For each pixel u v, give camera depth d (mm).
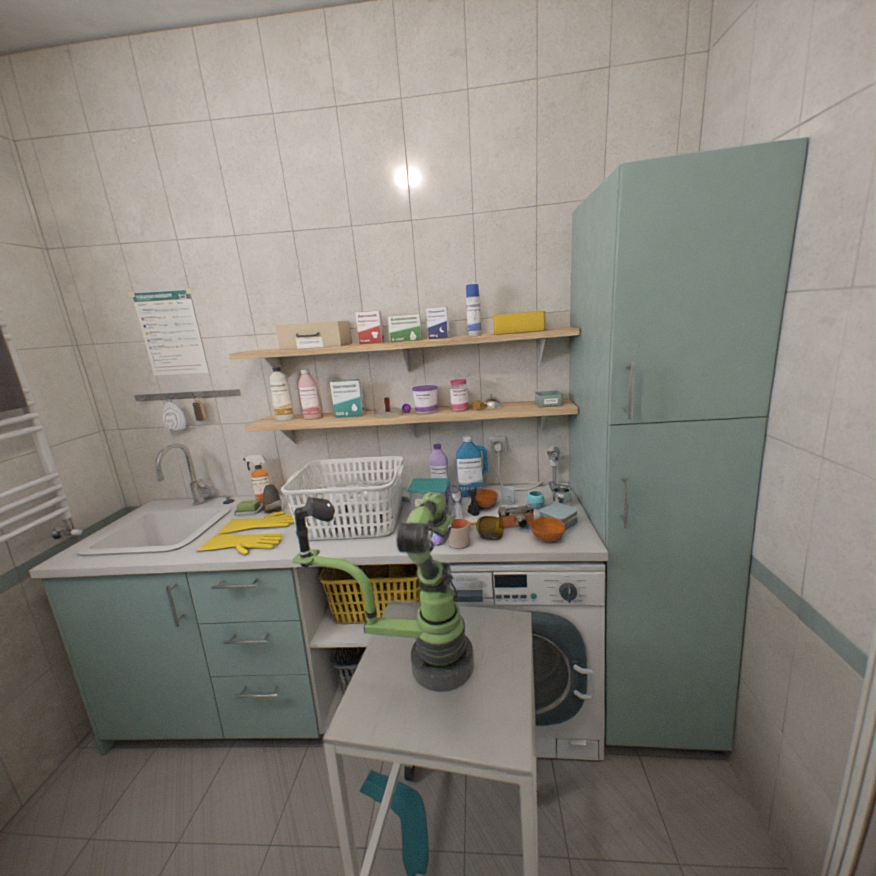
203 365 1997
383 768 1721
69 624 1714
